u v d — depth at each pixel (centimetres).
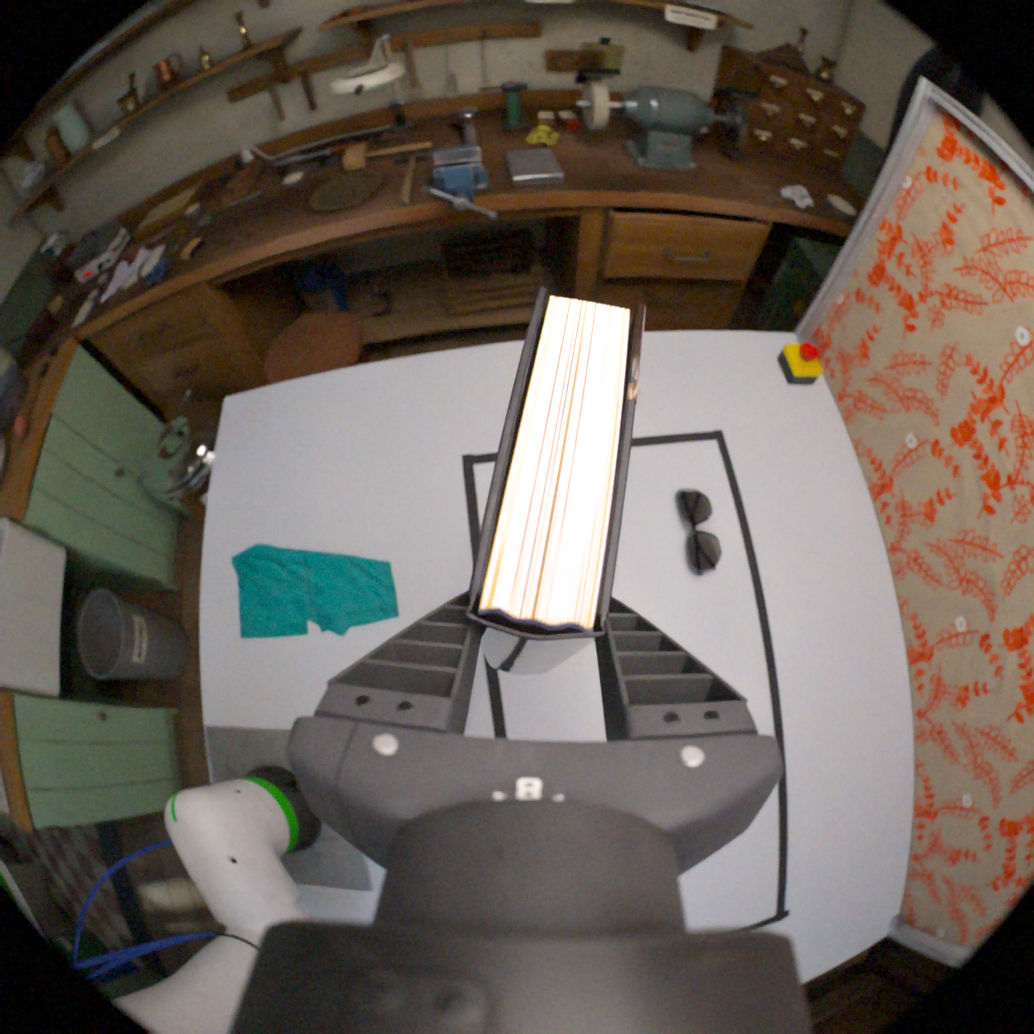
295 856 56.0
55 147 52.5
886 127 71.4
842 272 65.0
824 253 92.6
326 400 84.3
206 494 126.4
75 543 94.8
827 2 45.5
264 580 71.5
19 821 41.0
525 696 66.0
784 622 67.7
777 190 93.7
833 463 76.8
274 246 90.9
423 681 13.9
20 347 96.0
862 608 67.4
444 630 16.2
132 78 48.5
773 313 116.1
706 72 94.3
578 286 122.6
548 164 90.9
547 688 66.3
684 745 9.9
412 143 102.9
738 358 85.0
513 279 149.4
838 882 49.9
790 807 57.0
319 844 57.0
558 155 96.7
